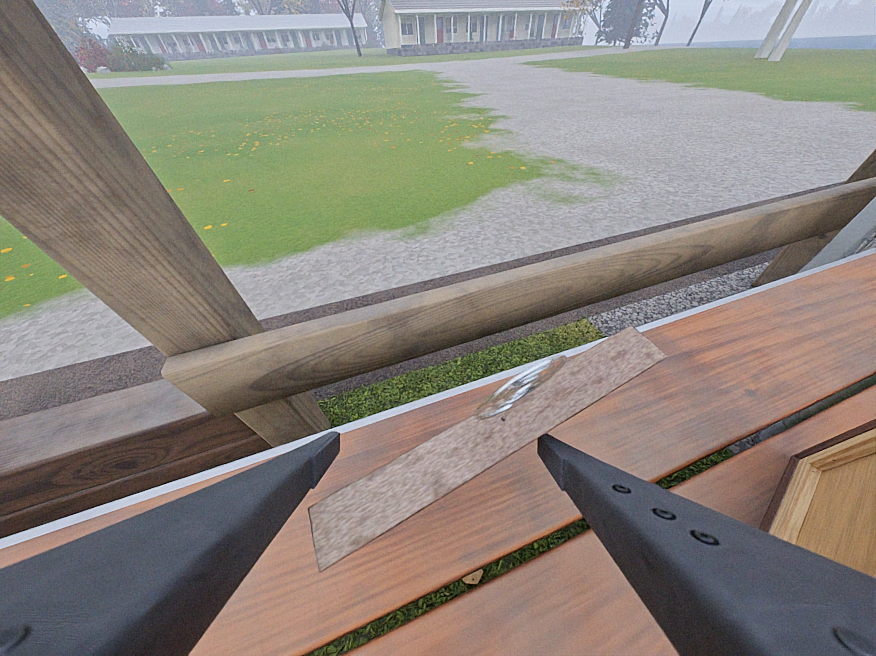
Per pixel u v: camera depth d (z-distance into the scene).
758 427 0.241
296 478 0.088
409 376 0.939
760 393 0.263
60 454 0.515
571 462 0.095
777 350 0.298
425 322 0.492
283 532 0.199
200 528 0.059
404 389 0.903
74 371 1.013
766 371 0.280
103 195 0.276
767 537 0.059
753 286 1.204
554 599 0.170
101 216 0.286
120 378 0.982
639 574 0.062
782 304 0.348
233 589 0.061
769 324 0.325
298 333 0.428
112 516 0.211
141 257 0.320
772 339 0.309
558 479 0.102
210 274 0.406
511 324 0.582
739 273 1.278
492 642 0.159
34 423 0.559
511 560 0.592
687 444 0.232
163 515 0.063
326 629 0.165
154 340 0.389
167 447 0.589
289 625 0.167
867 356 0.288
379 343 0.488
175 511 0.065
